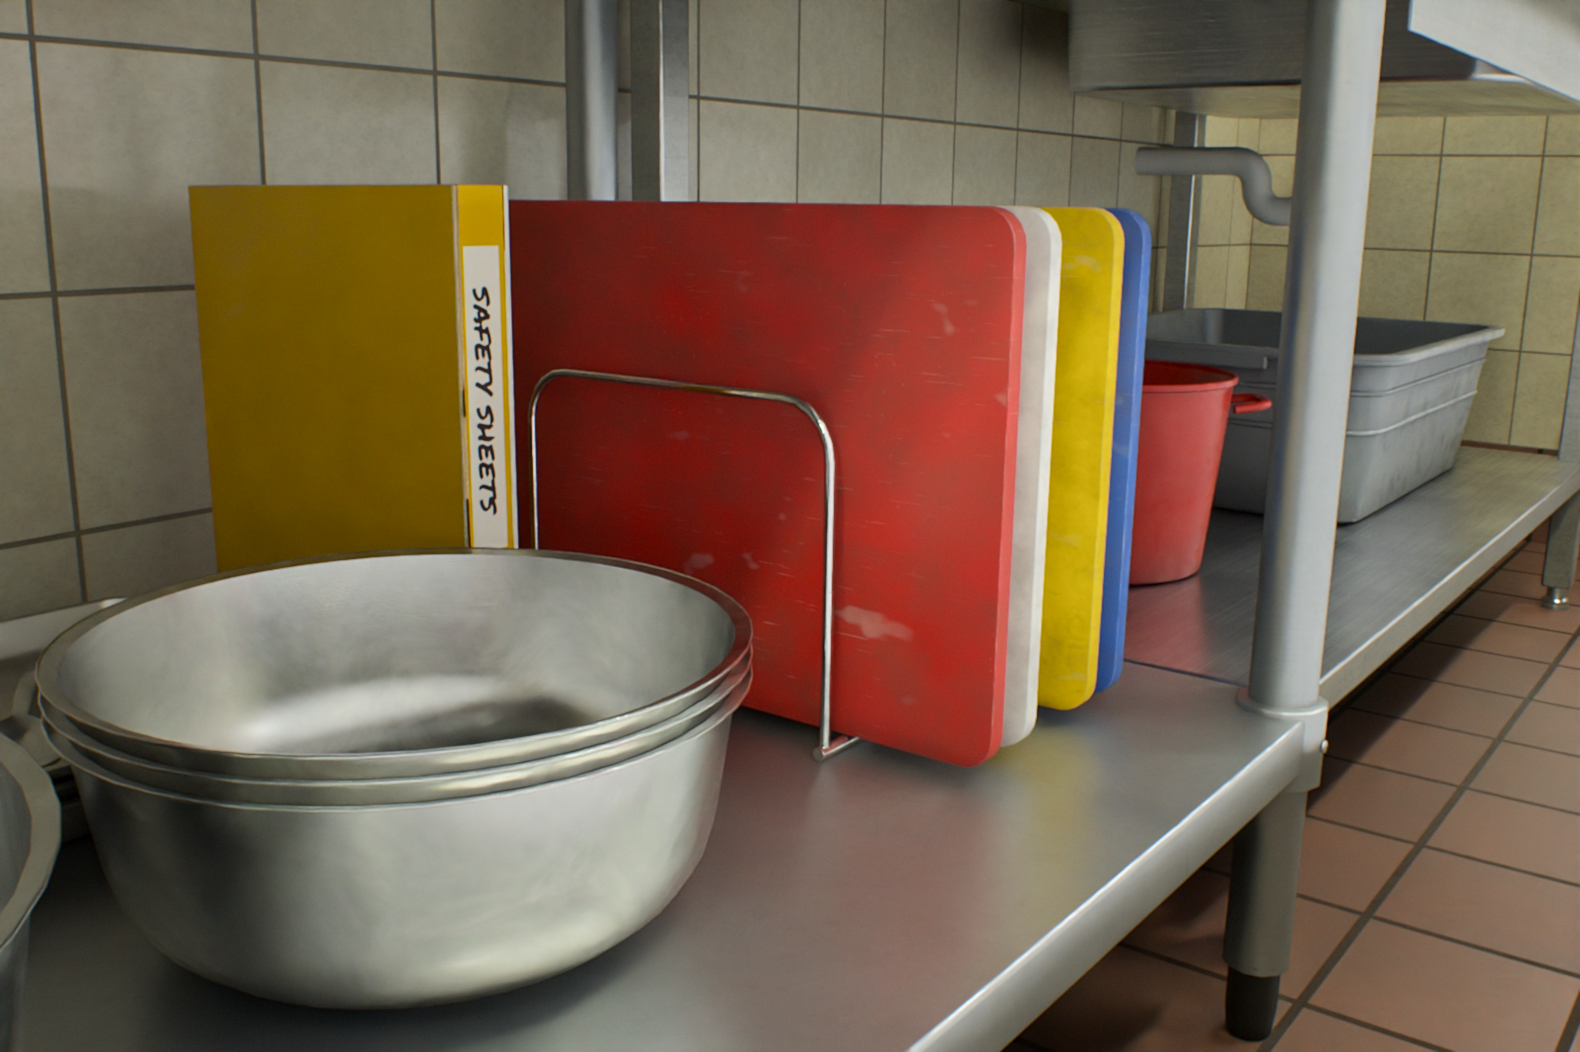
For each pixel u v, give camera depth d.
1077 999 0.935
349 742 0.668
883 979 0.543
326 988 0.472
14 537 0.861
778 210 0.737
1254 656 0.841
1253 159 1.720
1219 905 1.063
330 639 0.671
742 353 0.768
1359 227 0.770
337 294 0.755
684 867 0.537
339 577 0.672
